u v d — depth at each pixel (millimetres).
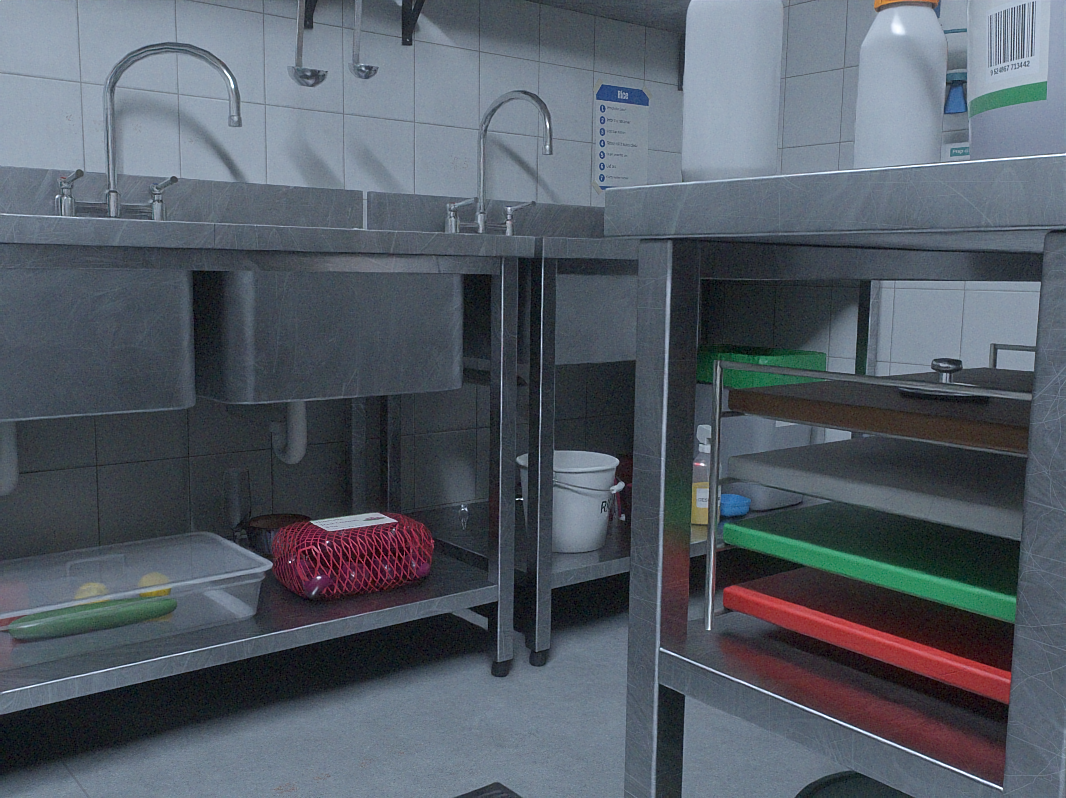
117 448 2295
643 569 837
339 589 2037
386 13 2582
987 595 697
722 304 3318
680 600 841
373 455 2696
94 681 1650
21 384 1595
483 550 2389
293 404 2160
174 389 1739
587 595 2723
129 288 1677
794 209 684
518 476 3001
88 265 1582
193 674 2162
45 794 1671
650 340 813
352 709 2001
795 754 1845
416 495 2792
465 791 1695
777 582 900
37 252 1537
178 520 2397
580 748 1853
